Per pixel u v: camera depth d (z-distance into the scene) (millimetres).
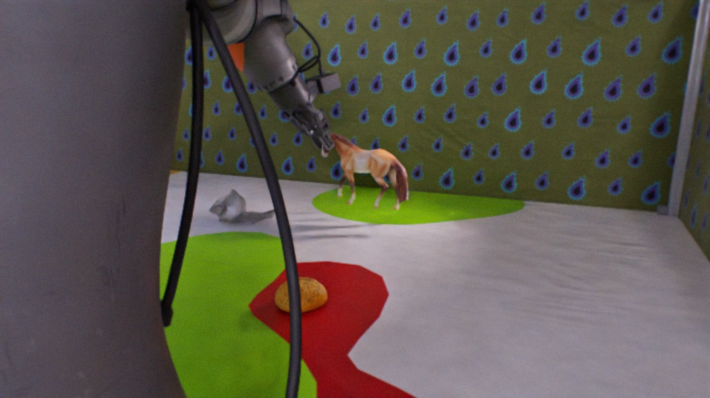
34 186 191
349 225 1103
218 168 1586
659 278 830
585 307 738
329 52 1360
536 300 761
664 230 1053
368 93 1350
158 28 215
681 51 1078
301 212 1198
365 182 1417
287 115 1134
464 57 1239
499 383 571
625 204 1192
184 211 302
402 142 1350
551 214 1164
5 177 186
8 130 182
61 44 183
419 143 1334
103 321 229
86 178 203
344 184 1442
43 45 179
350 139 1401
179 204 1273
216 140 1562
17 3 172
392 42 1293
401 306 747
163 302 311
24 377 207
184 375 591
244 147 1532
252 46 952
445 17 1232
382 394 554
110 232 220
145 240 247
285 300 722
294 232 1063
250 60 972
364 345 648
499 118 1245
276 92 1030
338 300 767
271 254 947
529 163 1247
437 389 561
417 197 1313
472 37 1221
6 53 174
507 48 1199
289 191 1383
